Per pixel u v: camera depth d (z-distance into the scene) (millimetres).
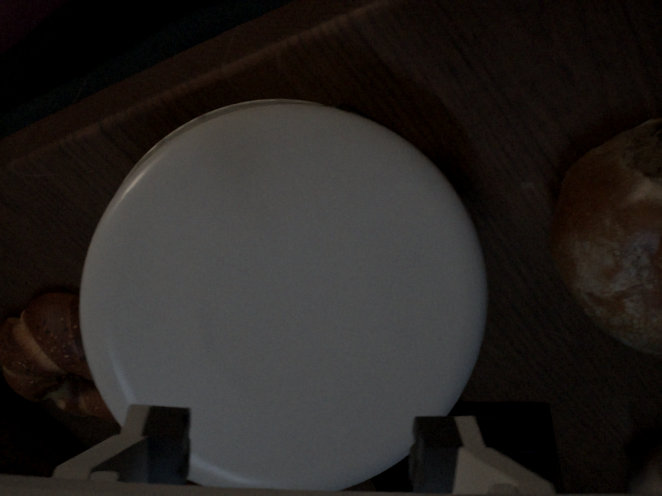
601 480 542
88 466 192
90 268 303
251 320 311
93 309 305
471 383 485
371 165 307
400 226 312
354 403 323
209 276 305
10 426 616
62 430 649
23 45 597
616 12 292
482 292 324
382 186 308
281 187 303
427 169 312
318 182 305
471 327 325
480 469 205
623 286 313
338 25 322
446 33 314
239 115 300
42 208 442
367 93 343
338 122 304
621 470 528
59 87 499
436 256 316
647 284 310
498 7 301
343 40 326
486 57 318
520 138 344
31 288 503
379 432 327
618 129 330
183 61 374
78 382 536
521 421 484
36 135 422
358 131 305
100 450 199
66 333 477
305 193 305
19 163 420
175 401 314
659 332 314
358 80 339
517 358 458
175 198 300
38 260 479
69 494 169
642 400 466
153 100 371
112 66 470
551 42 307
